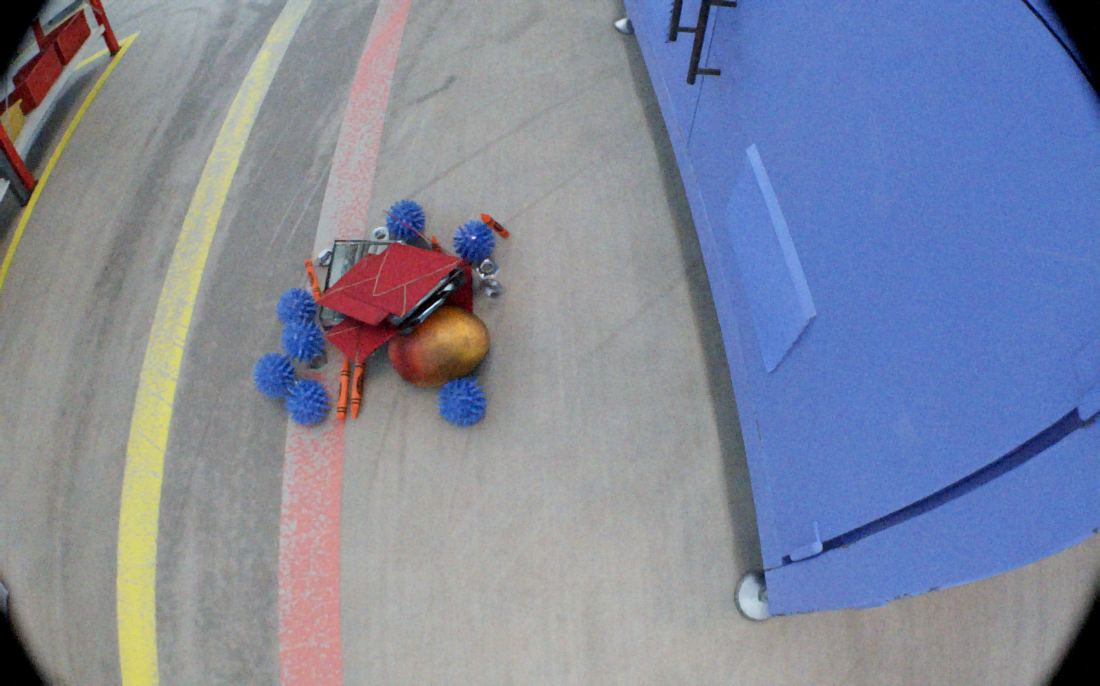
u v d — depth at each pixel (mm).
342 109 1190
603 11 1372
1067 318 189
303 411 796
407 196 1054
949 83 258
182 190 1097
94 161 1193
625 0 1183
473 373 884
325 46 1331
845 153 409
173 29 1524
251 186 1087
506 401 863
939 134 282
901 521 381
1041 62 165
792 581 549
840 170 422
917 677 631
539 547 762
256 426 842
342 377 865
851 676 649
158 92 1315
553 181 1066
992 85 217
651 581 737
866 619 689
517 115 1158
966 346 283
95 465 796
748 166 616
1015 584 675
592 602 725
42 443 807
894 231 356
